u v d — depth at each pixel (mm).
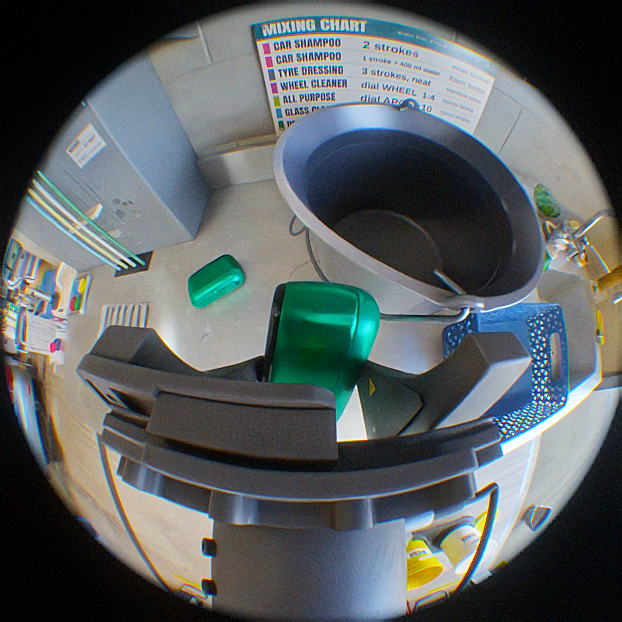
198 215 413
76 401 322
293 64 183
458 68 126
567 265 365
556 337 525
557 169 216
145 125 174
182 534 848
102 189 200
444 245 354
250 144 361
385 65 172
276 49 148
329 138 225
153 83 129
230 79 198
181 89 184
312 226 140
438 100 218
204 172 397
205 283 339
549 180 272
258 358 134
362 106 203
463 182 246
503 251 195
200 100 226
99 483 899
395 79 199
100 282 414
